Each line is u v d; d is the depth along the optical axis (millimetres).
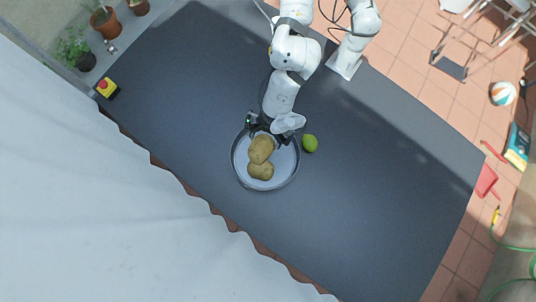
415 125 995
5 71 340
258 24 1136
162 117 1025
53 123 368
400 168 950
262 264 705
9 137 232
